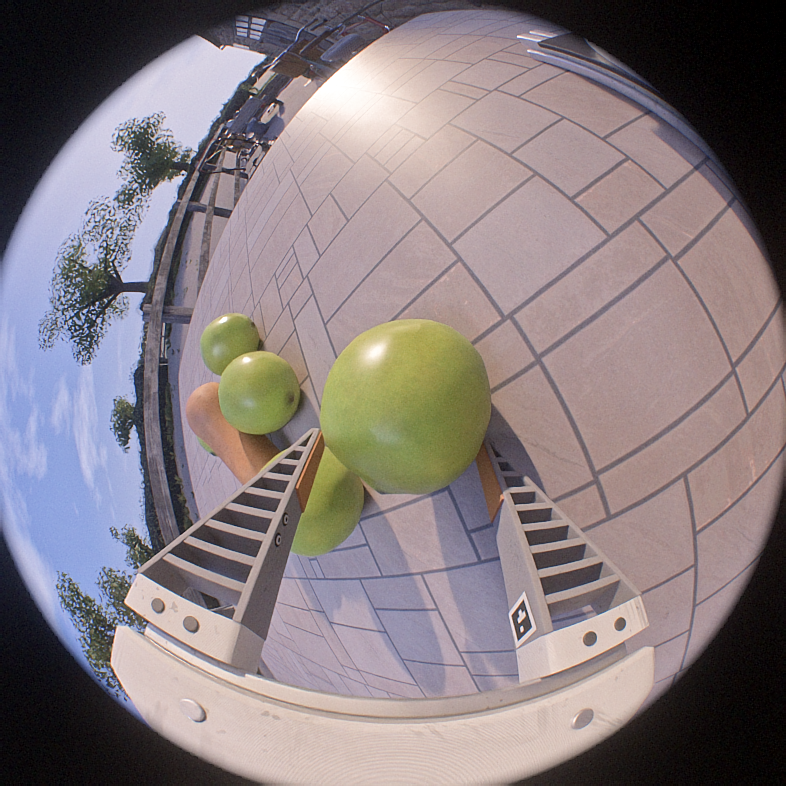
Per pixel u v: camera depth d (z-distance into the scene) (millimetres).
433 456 86
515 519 75
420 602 150
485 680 109
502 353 121
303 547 133
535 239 105
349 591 198
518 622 53
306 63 742
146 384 1163
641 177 58
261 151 2138
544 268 105
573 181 85
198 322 582
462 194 128
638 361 79
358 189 186
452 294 138
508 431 120
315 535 133
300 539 131
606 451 89
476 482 130
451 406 86
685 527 55
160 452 1074
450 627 134
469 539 131
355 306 186
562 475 102
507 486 97
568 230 94
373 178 175
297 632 285
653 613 53
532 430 112
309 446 107
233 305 372
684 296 59
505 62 79
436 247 143
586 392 96
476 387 92
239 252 379
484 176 118
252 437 224
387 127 165
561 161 86
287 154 299
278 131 2892
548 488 106
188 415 220
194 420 217
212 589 54
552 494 104
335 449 99
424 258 148
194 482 677
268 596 58
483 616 120
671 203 50
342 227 198
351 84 207
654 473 72
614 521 83
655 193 55
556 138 83
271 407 193
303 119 286
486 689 107
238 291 360
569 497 99
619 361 85
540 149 92
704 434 55
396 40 147
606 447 89
